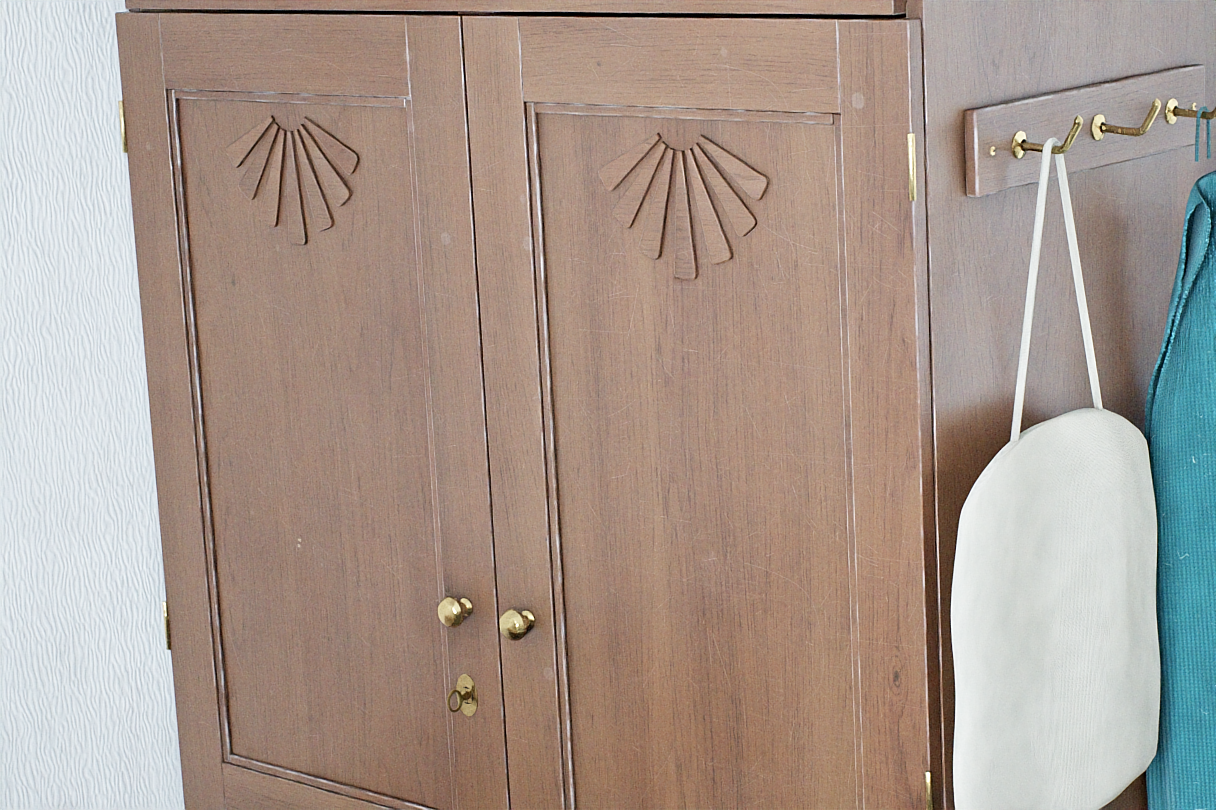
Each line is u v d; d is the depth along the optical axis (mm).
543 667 2883
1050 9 2596
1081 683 2635
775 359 2610
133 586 3270
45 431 3149
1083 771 2652
